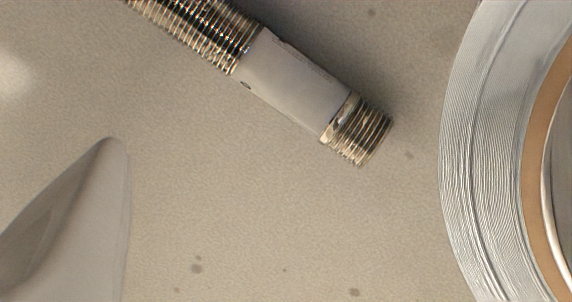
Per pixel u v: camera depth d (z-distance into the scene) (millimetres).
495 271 168
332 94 198
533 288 169
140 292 252
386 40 198
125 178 100
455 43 196
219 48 192
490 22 142
